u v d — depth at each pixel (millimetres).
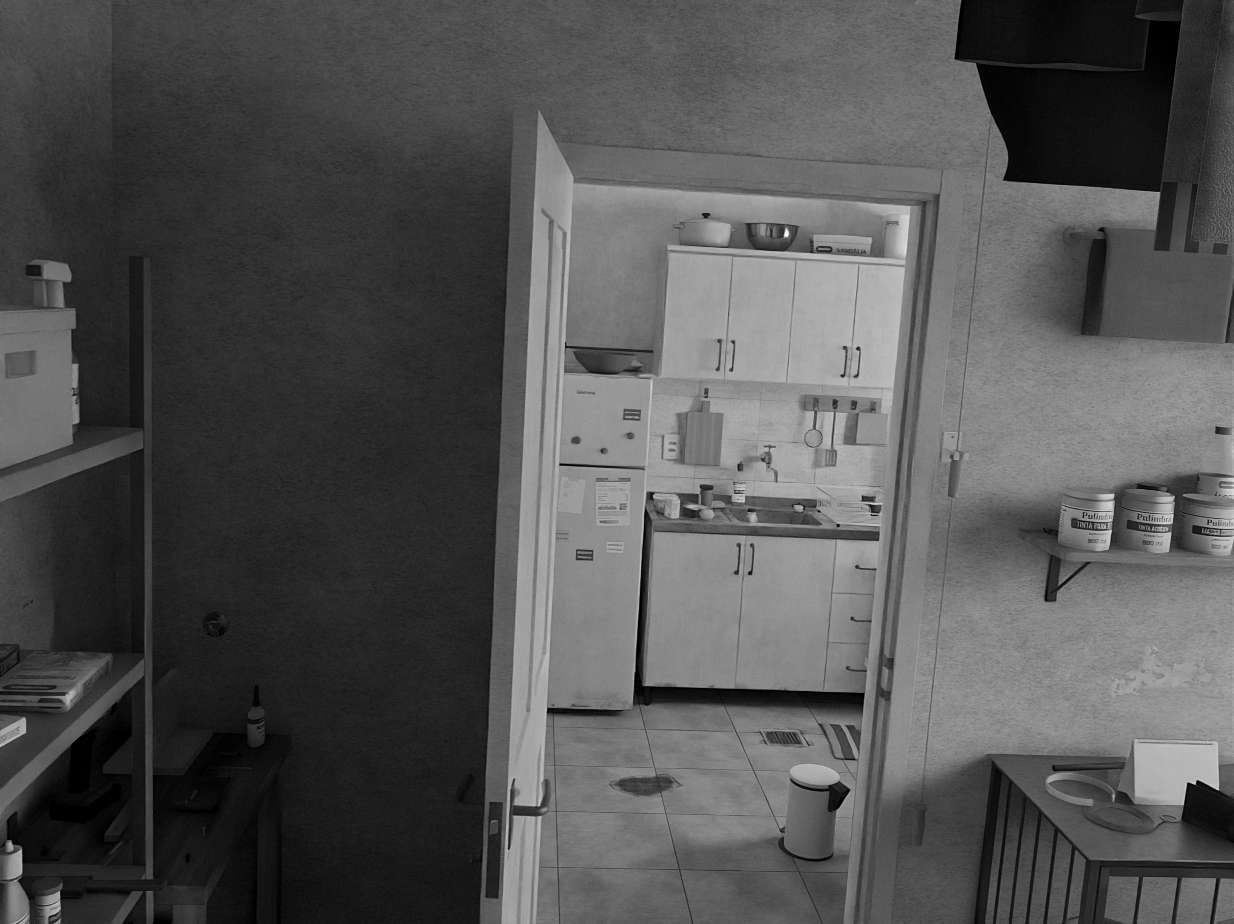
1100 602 2653
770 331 5053
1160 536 2418
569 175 2273
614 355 4757
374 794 2598
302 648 2534
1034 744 2695
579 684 4896
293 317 2424
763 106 2427
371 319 2436
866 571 5055
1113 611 2658
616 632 4873
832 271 5032
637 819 3987
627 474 4772
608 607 4853
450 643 2557
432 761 2596
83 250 2224
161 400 2431
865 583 5063
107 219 2339
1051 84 1484
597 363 4782
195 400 2436
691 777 4368
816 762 4584
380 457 2482
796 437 5453
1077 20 1442
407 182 2398
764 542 5002
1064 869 2751
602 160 2409
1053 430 2581
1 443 1287
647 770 4410
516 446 1634
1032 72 1483
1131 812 2397
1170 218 1100
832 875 3669
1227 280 2447
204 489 2466
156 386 2425
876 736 2697
